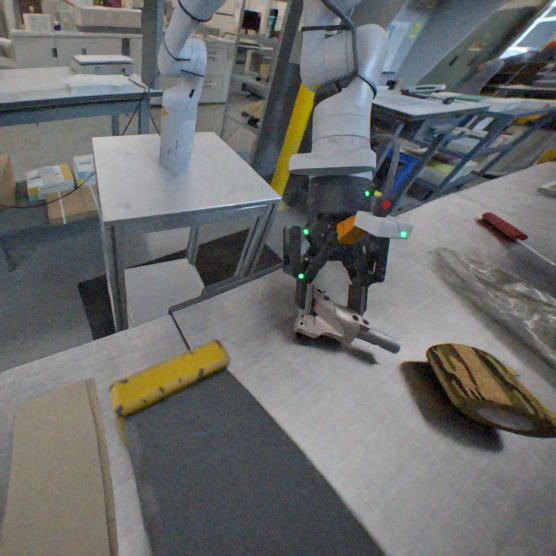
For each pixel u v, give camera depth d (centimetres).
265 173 235.5
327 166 27.0
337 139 30.1
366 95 29.8
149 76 126.7
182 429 10.5
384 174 215.8
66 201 155.7
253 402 11.3
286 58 175.2
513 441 25.0
